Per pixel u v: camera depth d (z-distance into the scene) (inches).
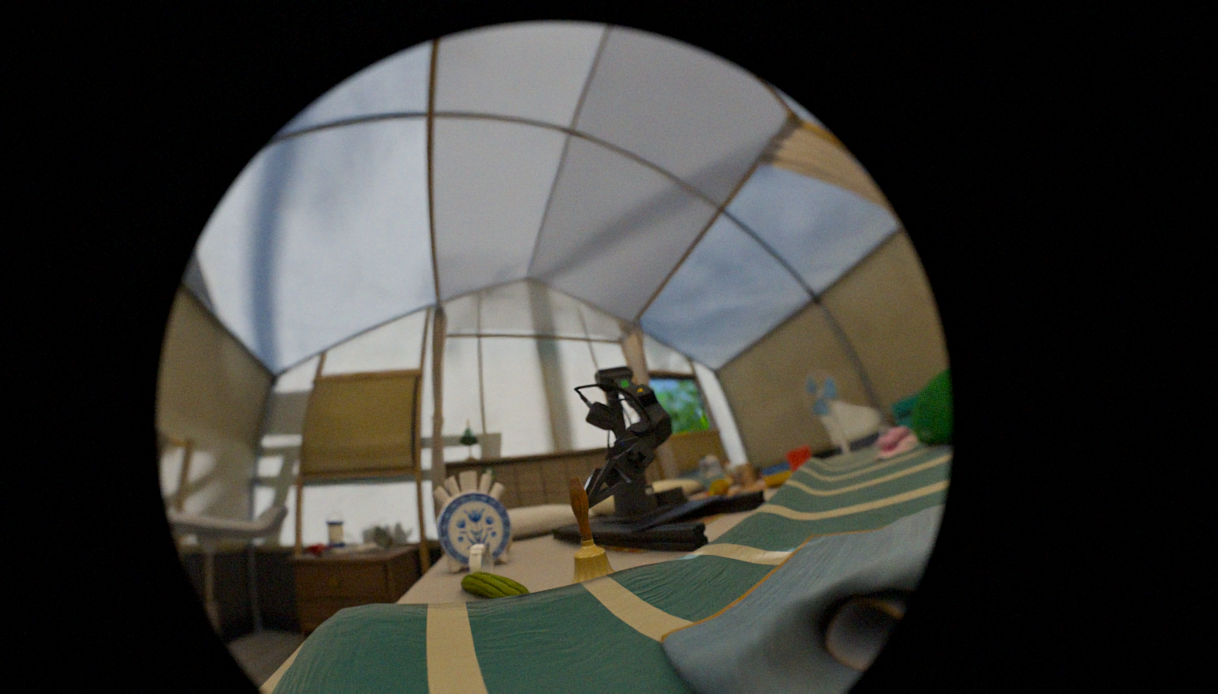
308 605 22.47
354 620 5.00
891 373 36.76
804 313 60.93
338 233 35.98
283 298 37.24
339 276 44.46
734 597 6.19
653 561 13.81
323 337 54.47
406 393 58.28
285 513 20.09
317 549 27.54
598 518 55.50
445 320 60.42
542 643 6.03
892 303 32.62
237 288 26.65
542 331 77.26
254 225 21.43
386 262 50.66
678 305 82.93
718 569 8.45
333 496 46.23
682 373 93.62
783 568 6.41
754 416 86.12
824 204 33.46
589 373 81.79
